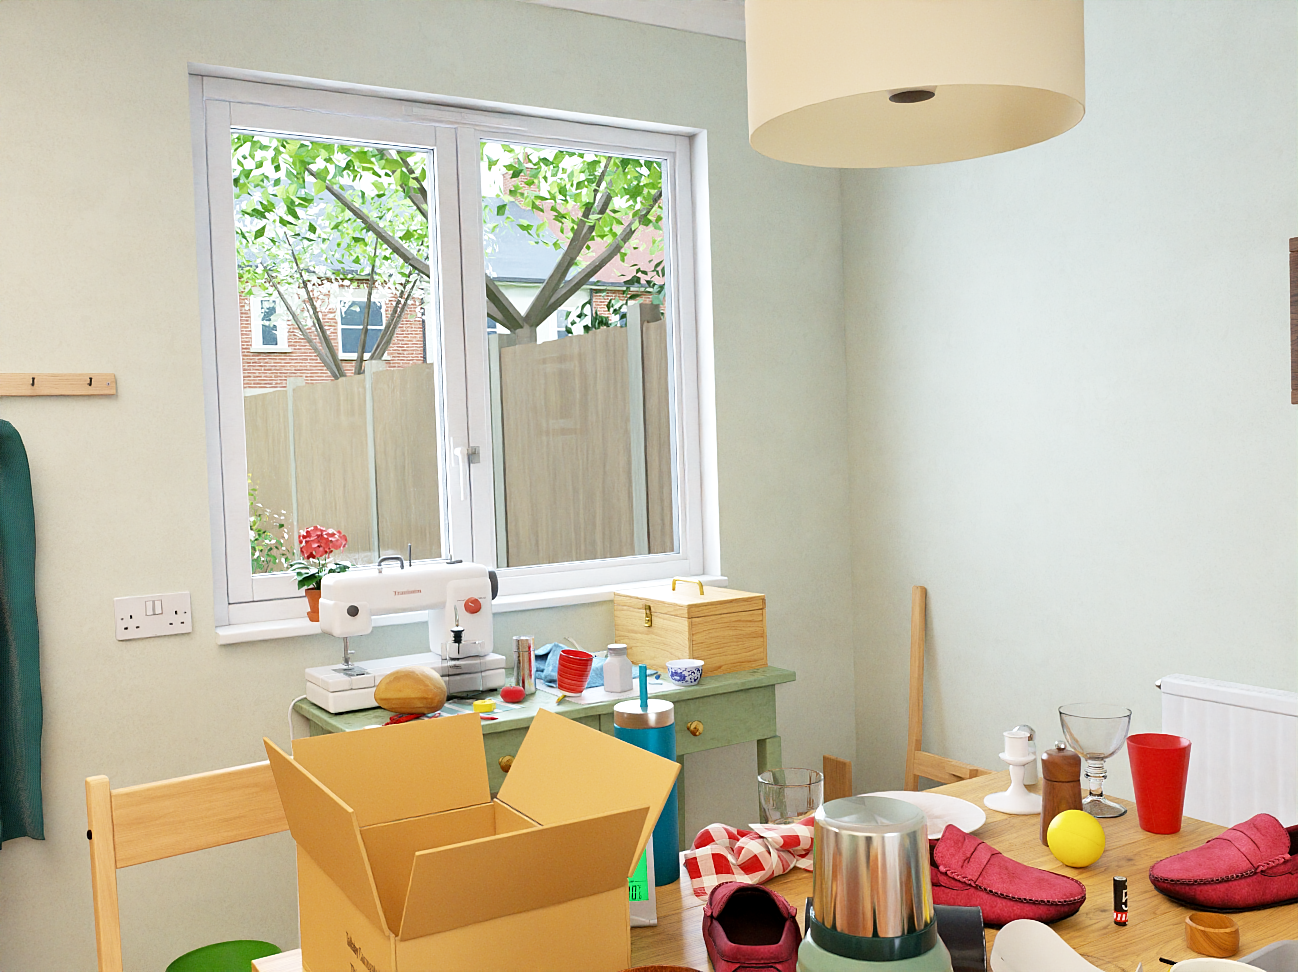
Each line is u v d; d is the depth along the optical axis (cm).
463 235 290.0
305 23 261.5
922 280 318.2
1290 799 232.4
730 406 323.7
